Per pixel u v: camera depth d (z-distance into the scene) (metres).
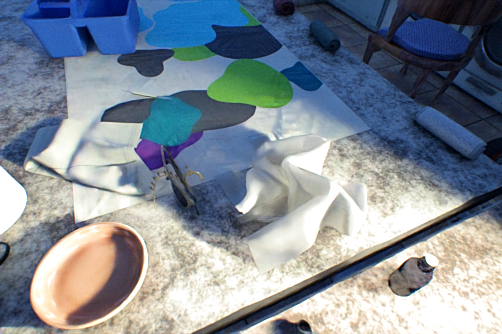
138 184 0.551
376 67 2.622
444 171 0.605
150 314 0.408
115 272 0.435
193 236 0.489
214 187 0.558
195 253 0.470
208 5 1.127
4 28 0.940
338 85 0.799
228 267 0.457
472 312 0.429
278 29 1.014
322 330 0.406
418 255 0.485
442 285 0.453
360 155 0.627
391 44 1.978
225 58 0.870
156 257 0.463
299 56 0.896
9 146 0.608
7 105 0.694
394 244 0.524
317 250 0.480
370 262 0.812
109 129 0.647
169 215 0.514
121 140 0.626
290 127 0.676
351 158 0.620
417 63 1.877
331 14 3.362
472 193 0.569
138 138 0.632
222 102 0.729
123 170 0.567
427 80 2.509
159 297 0.423
